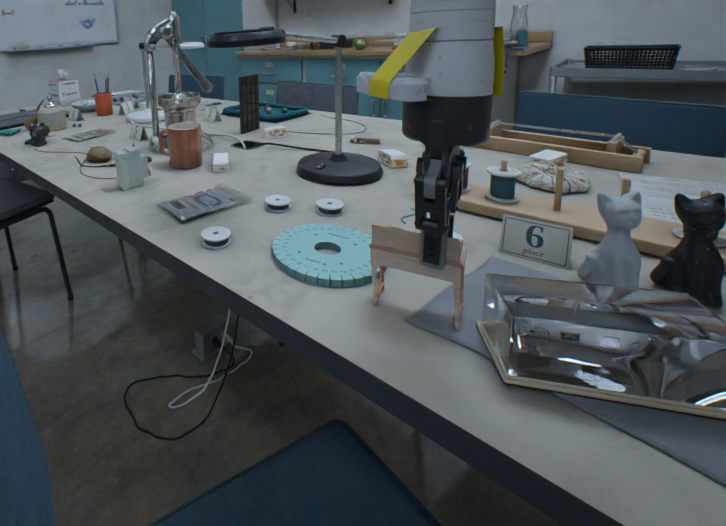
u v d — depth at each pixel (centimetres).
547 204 64.3
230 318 157.5
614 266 45.0
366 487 54.0
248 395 123.9
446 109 38.1
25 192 169.0
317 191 80.2
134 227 70.1
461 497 94.3
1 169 293.5
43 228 244.0
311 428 112.6
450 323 43.2
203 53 378.6
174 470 104.1
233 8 341.5
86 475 104.3
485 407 34.0
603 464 29.3
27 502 30.0
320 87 167.8
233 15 342.8
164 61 408.6
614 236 45.4
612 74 177.5
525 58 237.6
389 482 54.5
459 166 39.8
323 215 69.9
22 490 29.6
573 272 50.7
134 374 134.3
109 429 116.1
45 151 121.9
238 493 54.3
